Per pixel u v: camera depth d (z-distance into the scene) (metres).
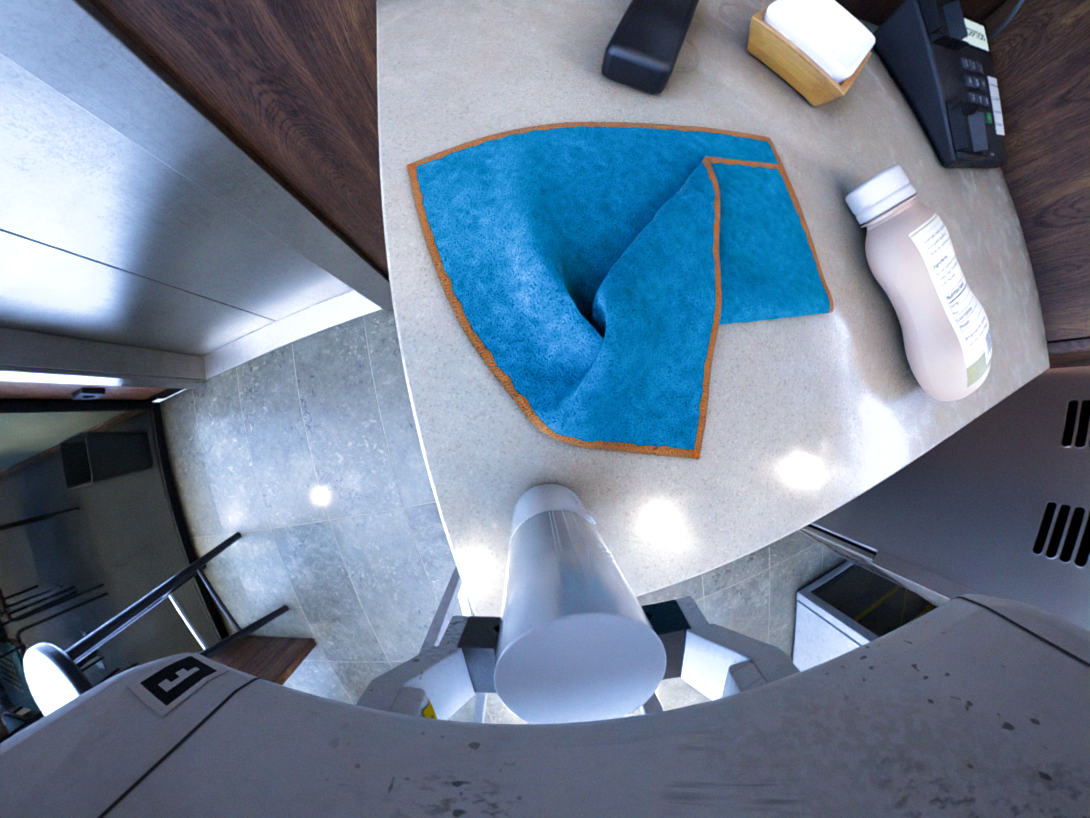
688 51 0.182
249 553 1.022
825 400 0.187
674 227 0.162
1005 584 0.274
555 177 0.171
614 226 0.176
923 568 0.432
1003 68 0.159
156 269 0.460
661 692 1.112
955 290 0.137
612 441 0.177
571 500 0.152
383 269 0.781
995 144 0.180
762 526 0.185
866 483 0.191
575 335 0.162
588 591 0.069
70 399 0.600
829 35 0.162
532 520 0.126
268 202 0.371
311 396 1.038
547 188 0.168
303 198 0.417
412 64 0.171
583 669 0.060
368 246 0.649
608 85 0.179
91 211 0.259
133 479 0.976
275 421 1.030
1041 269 0.204
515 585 0.084
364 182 0.444
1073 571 0.194
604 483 0.180
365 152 0.379
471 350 0.176
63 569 0.924
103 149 0.202
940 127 0.178
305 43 0.185
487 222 0.171
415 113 0.172
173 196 0.335
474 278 0.173
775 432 0.185
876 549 0.570
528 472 0.178
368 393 1.050
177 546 0.995
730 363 0.183
